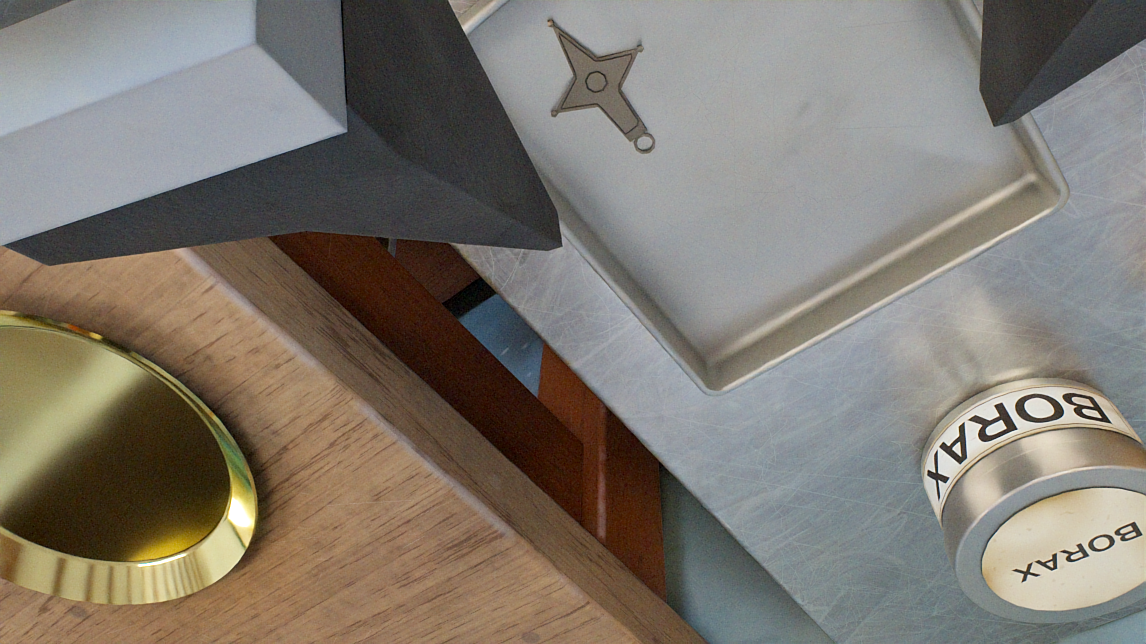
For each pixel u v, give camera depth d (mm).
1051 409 278
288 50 59
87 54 60
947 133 242
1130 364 289
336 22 68
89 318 296
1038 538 270
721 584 523
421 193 85
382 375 332
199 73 57
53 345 301
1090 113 242
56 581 362
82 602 384
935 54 230
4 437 327
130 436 324
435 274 1072
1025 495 261
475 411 460
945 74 233
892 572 351
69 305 293
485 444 366
